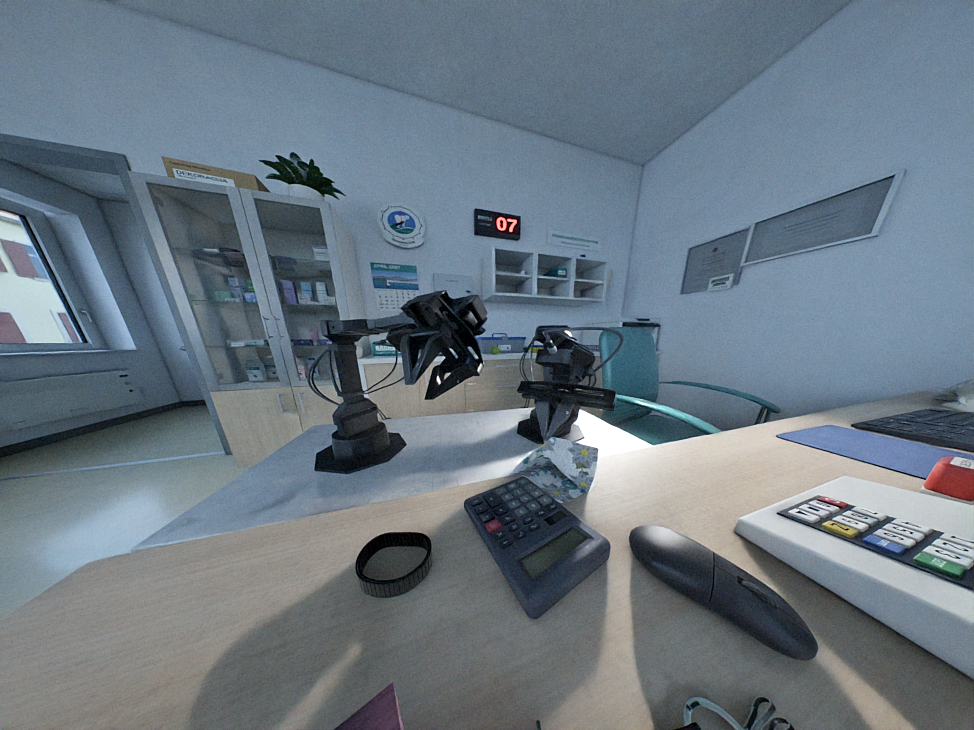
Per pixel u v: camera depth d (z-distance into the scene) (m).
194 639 0.158
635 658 0.148
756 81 1.230
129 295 2.192
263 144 1.184
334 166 1.289
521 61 1.156
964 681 0.137
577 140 1.619
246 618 0.170
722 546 0.227
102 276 2.025
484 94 1.311
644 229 1.898
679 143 1.601
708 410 1.573
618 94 1.315
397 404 1.316
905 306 0.904
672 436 0.949
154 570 0.206
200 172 0.950
